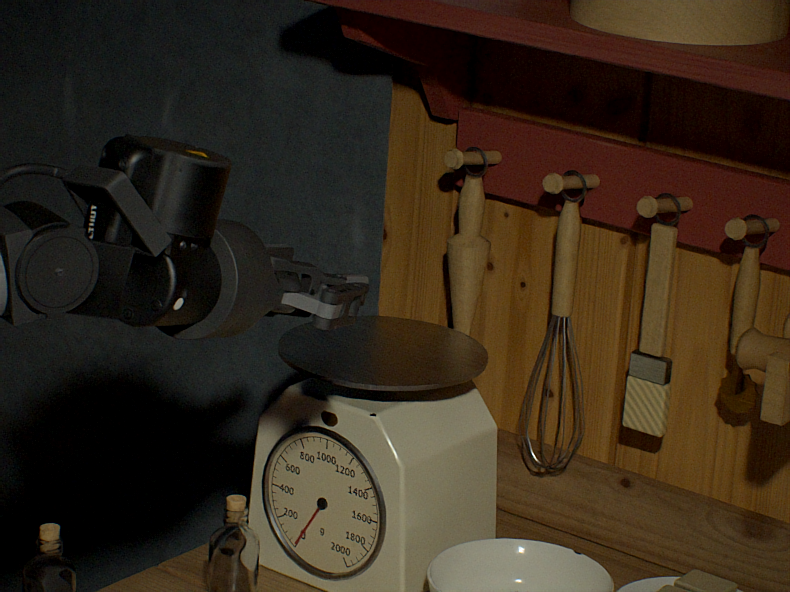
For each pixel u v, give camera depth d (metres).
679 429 1.882
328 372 1.735
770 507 1.842
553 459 1.932
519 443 1.954
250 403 2.143
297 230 2.060
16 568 2.411
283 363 2.105
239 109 2.074
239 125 2.078
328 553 1.787
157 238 1.302
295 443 1.784
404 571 1.746
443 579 1.736
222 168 1.317
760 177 1.764
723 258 1.821
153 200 1.306
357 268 2.025
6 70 2.258
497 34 1.656
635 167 1.831
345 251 2.030
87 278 1.287
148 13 2.120
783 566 1.810
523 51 1.900
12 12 2.236
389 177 2.019
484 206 1.899
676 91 1.817
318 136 2.021
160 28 2.115
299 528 1.801
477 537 1.821
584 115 1.876
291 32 2.016
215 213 1.327
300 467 1.786
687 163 1.801
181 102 2.117
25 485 2.373
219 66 2.078
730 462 1.857
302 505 1.793
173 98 2.123
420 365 1.763
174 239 1.316
